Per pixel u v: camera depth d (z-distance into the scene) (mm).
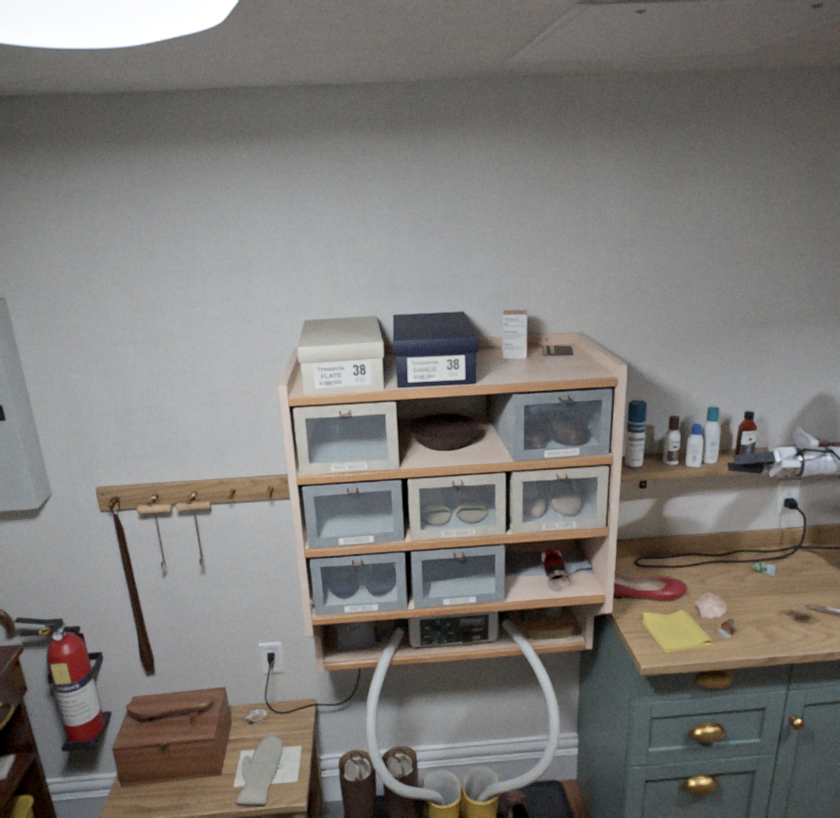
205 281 1789
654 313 1901
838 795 1948
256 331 1841
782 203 1827
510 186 1765
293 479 1596
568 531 1695
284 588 2103
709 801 1921
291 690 2228
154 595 2080
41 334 1804
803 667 1779
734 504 2116
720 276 1879
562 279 1852
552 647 1966
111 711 2206
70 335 1811
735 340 1943
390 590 1808
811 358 1976
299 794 1869
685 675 1761
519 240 1811
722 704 1800
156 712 1926
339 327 1690
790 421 2037
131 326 1814
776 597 1908
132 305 1796
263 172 1713
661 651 1717
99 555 2024
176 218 1734
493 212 1783
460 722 2318
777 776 1897
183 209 1728
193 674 2182
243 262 1780
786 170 1799
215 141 1682
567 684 2297
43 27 541
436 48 1242
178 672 2175
